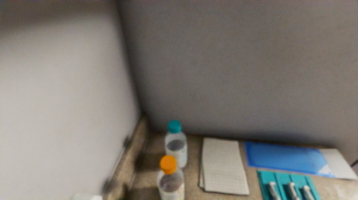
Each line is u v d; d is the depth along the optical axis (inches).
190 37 15.20
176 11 14.01
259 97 18.21
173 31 15.06
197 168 19.27
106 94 13.63
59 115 9.22
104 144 13.79
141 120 20.54
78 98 10.55
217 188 17.18
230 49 15.40
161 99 20.17
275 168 19.04
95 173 12.82
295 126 20.11
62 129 9.48
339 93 16.73
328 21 13.10
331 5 12.48
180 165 18.47
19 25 7.06
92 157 12.33
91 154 12.19
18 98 7.17
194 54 16.15
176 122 16.08
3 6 6.54
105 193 13.92
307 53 14.74
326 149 20.74
